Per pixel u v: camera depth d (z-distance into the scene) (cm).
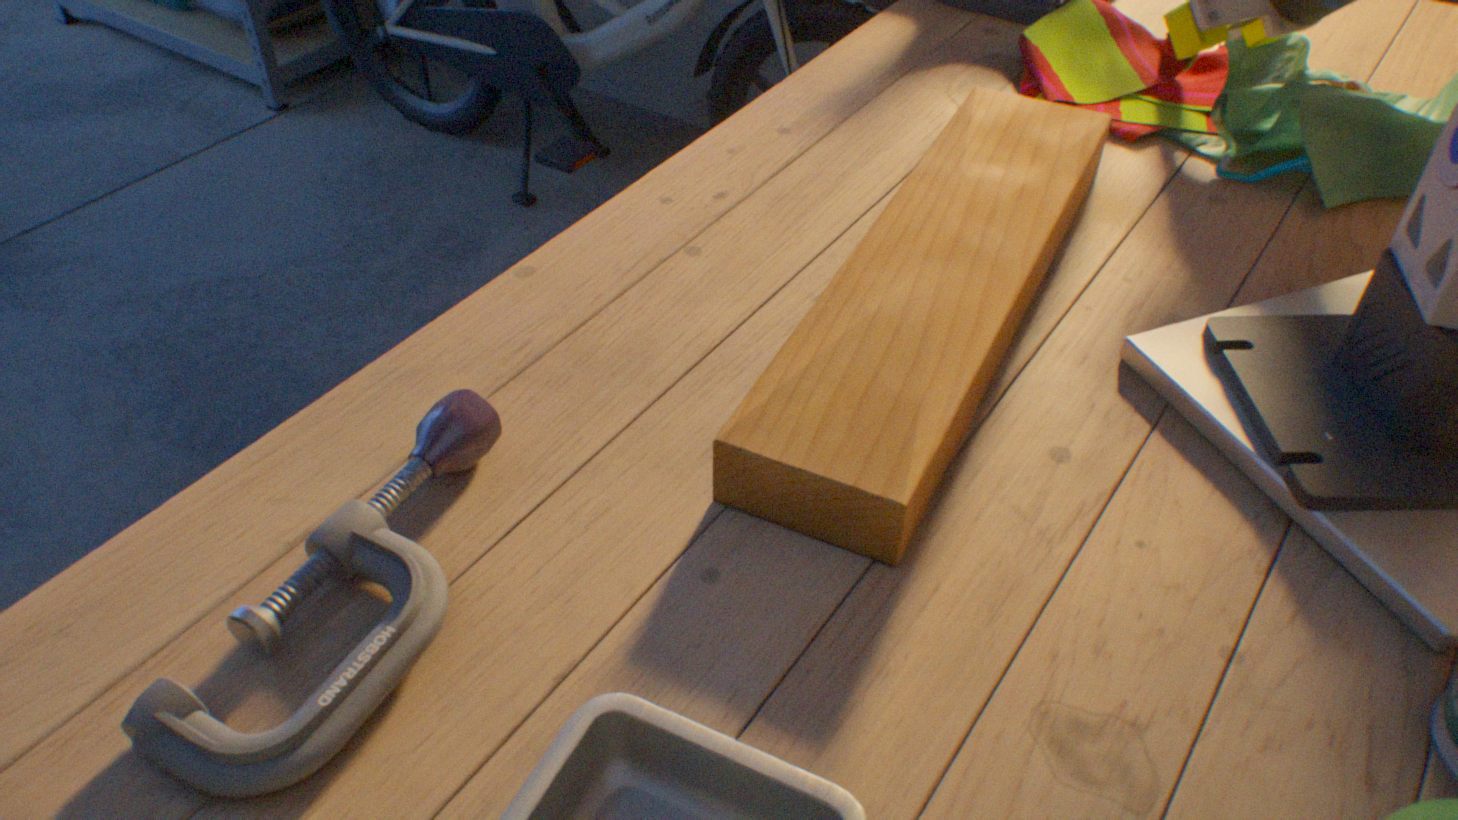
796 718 43.4
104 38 299.8
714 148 76.2
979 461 53.9
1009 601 47.7
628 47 215.3
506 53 230.2
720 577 48.5
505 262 225.1
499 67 233.6
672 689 44.3
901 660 45.4
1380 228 69.0
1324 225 69.3
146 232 232.1
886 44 88.4
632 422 56.1
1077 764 42.0
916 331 55.1
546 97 230.5
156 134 262.3
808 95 82.0
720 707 43.7
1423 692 44.5
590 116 270.7
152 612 47.1
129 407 192.4
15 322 209.6
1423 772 42.3
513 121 268.6
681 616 47.0
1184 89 80.1
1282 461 51.6
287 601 45.4
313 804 40.7
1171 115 78.3
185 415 191.0
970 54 87.1
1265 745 42.7
